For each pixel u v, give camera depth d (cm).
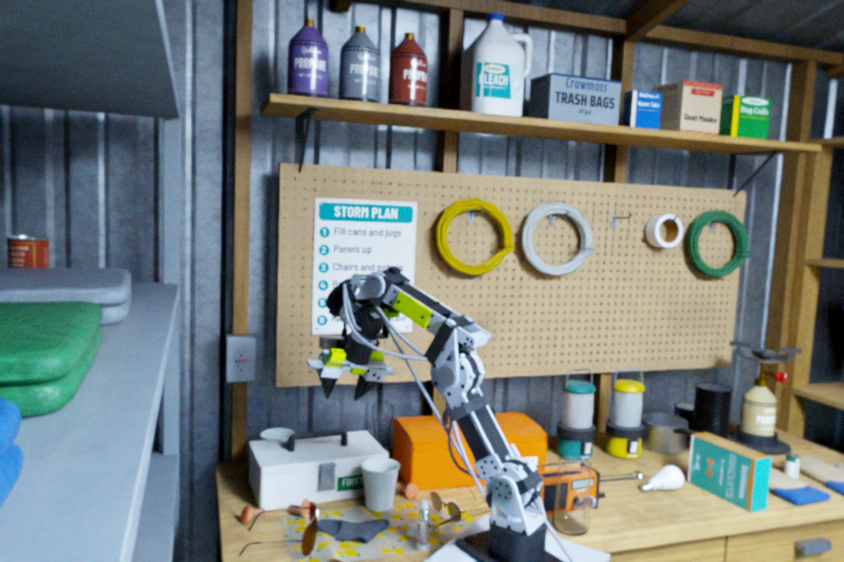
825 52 223.8
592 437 186.3
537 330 198.2
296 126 171.0
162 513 132.0
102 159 164.2
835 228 242.9
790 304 231.3
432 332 127.4
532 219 188.8
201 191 172.2
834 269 245.0
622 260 204.9
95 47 85.5
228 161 174.6
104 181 164.9
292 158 178.6
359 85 158.8
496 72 166.8
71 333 68.4
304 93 154.9
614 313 206.1
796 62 225.9
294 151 178.5
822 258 230.8
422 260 193.5
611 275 204.2
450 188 184.4
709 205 213.0
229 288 178.3
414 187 181.1
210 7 168.0
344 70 159.5
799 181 226.5
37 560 36.5
